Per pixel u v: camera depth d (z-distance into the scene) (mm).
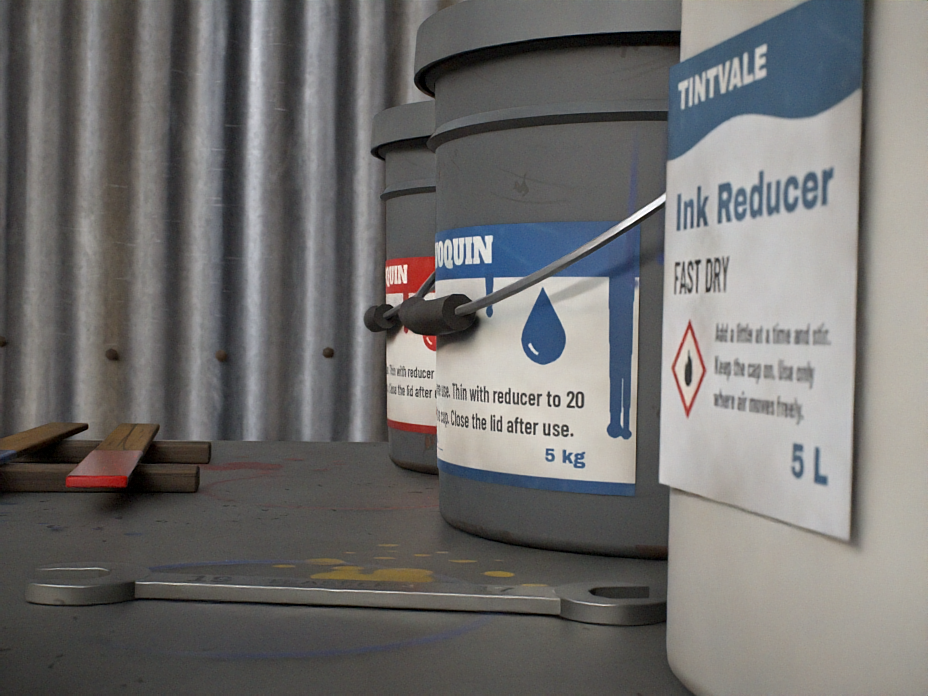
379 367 1954
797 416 252
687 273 305
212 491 678
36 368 1895
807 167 250
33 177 1893
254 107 1935
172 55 1904
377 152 850
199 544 514
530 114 507
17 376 1889
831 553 242
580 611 390
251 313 1940
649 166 491
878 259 232
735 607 279
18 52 1877
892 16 230
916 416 225
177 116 1911
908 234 227
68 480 583
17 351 1888
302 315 1952
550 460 509
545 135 506
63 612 389
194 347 1929
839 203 238
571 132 501
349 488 703
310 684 317
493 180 525
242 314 1938
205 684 315
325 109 1939
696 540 300
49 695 303
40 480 658
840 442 237
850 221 235
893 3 230
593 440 500
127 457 667
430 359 768
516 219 516
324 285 1945
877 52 233
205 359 1926
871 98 234
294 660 339
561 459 507
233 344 1931
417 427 778
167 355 1911
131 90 1907
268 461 833
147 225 1909
